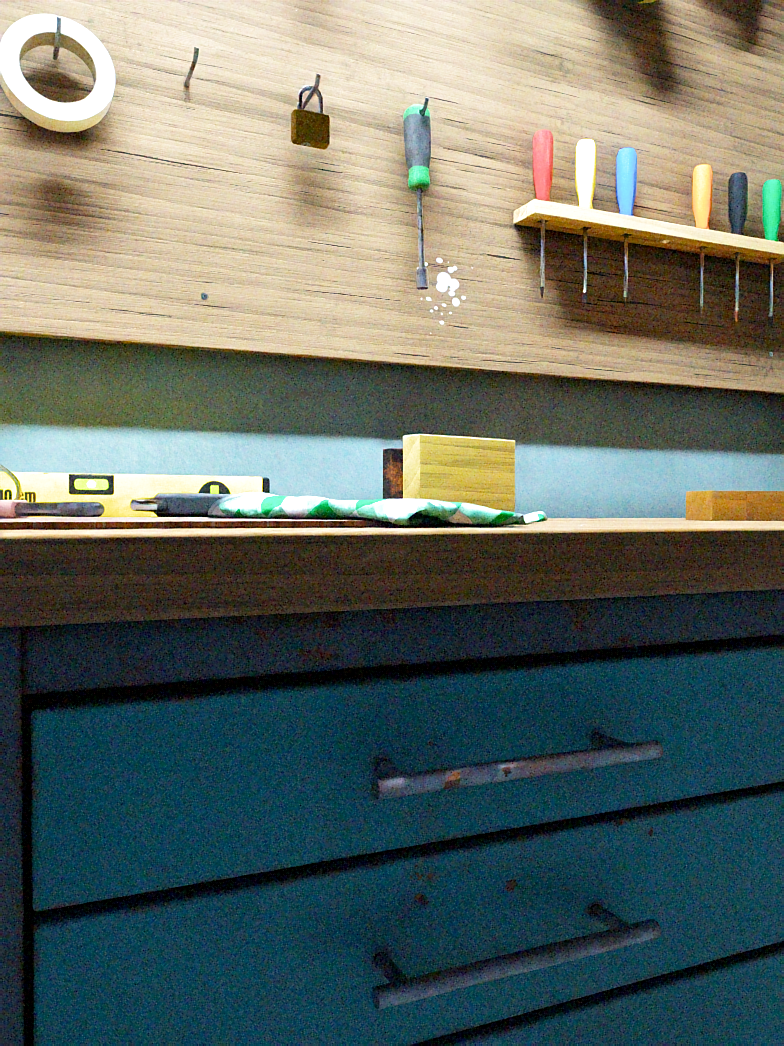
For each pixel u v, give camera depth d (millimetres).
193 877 485
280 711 504
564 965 591
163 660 483
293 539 476
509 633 575
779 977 675
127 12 976
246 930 498
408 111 1080
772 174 1383
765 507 1028
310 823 513
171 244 1001
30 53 936
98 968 465
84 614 432
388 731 533
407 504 565
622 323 1268
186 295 1010
